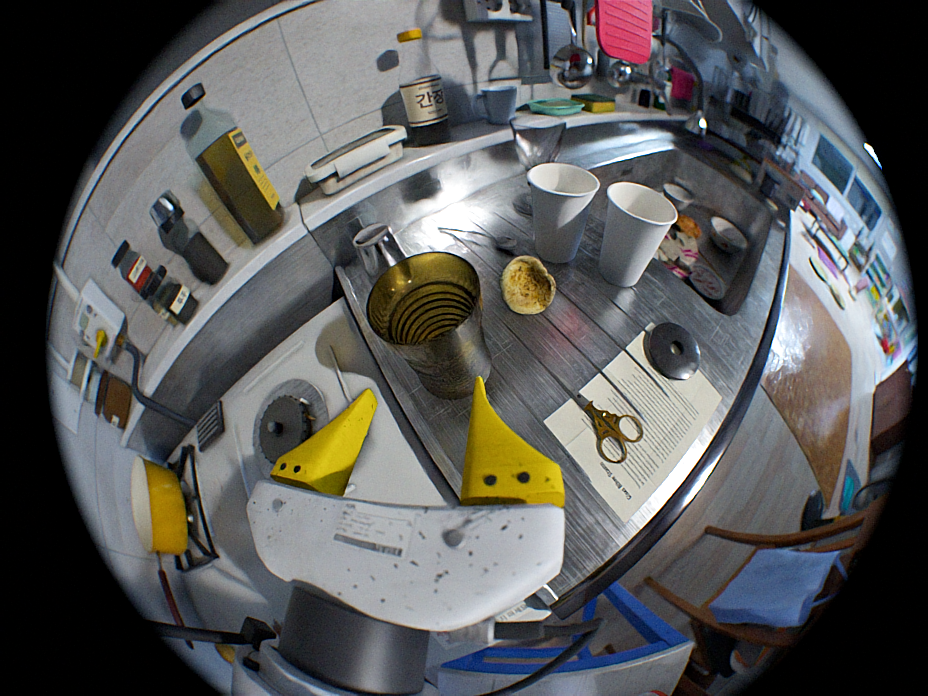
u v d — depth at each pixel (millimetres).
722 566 552
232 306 282
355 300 327
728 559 559
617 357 256
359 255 296
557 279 313
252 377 322
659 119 504
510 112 347
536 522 65
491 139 352
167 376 232
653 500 183
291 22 89
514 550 58
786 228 349
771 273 286
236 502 224
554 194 230
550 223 270
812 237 1465
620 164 502
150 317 215
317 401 290
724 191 508
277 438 257
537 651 445
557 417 235
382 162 306
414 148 346
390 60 233
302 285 352
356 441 137
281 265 305
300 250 312
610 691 99
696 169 550
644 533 166
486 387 258
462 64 291
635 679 102
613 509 187
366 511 74
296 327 394
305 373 314
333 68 198
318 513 73
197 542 160
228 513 214
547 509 68
